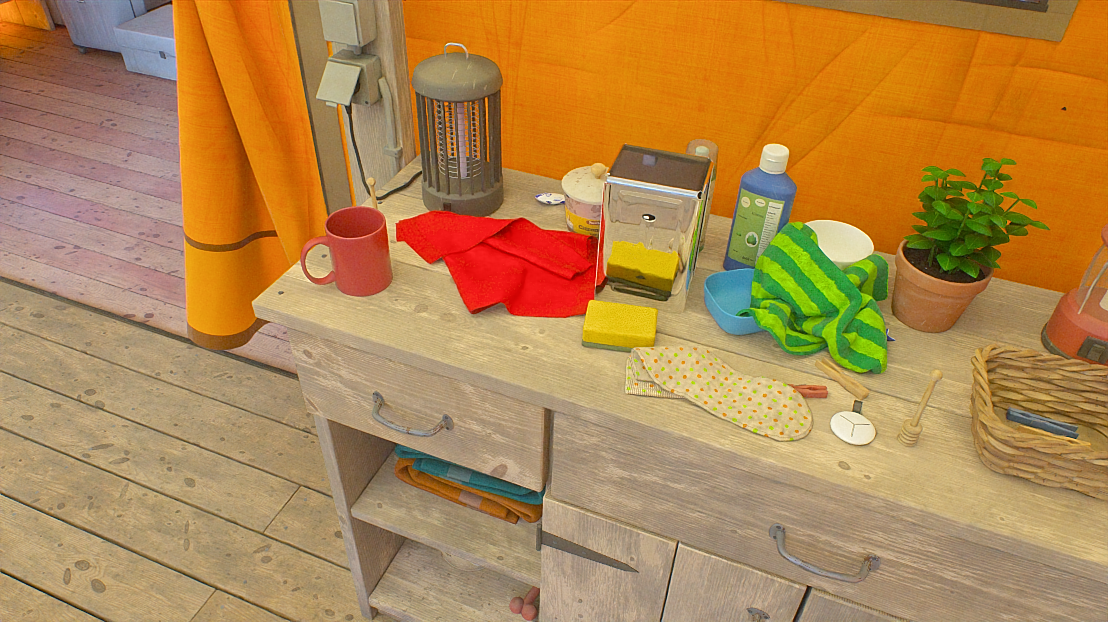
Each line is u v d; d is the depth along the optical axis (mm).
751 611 1058
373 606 1593
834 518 899
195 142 1578
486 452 1081
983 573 861
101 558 1737
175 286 2500
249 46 1540
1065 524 811
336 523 1822
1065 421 909
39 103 3503
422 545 1679
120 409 2084
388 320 1039
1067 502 833
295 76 1609
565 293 1083
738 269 1068
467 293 1066
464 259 1135
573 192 1124
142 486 1910
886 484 846
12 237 2690
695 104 1276
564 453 1017
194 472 1927
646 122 1329
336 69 1240
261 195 1835
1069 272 1205
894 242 1284
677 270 1018
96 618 1629
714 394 936
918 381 971
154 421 2054
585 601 1210
